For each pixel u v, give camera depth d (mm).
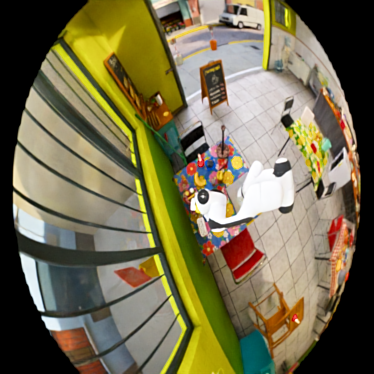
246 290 1361
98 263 241
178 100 2356
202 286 885
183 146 1439
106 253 291
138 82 1613
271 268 1306
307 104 1496
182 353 297
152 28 931
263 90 2055
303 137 892
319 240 934
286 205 374
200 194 584
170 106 2386
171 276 624
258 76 2208
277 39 1088
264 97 2003
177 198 1484
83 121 332
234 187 1080
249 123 1977
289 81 1847
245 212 455
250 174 710
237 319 1253
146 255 506
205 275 1147
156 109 1657
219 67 1580
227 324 980
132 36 890
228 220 519
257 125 1915
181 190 1251
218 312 920
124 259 360
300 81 1678
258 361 423
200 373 206
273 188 364
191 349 328
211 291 1067
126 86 892
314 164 768
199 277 928
